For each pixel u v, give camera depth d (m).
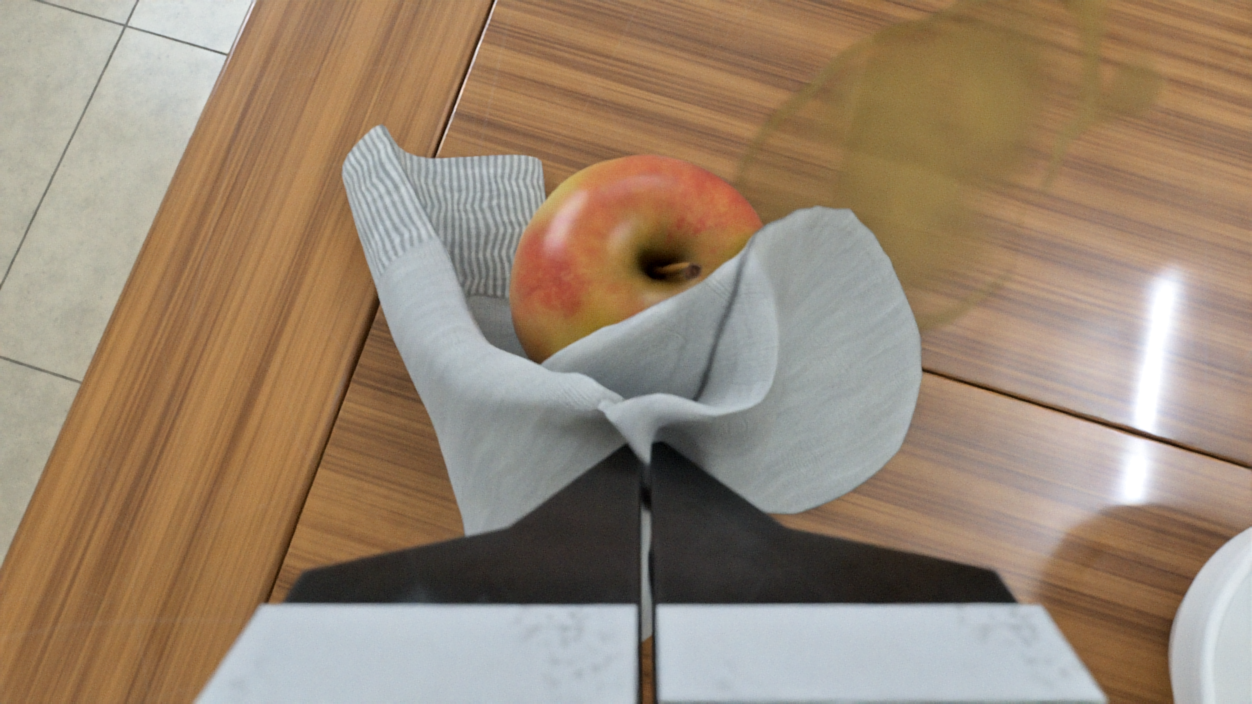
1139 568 0.186
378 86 0.206
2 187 0.980
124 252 0.967
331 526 0.184
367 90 0.206
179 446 0.187
